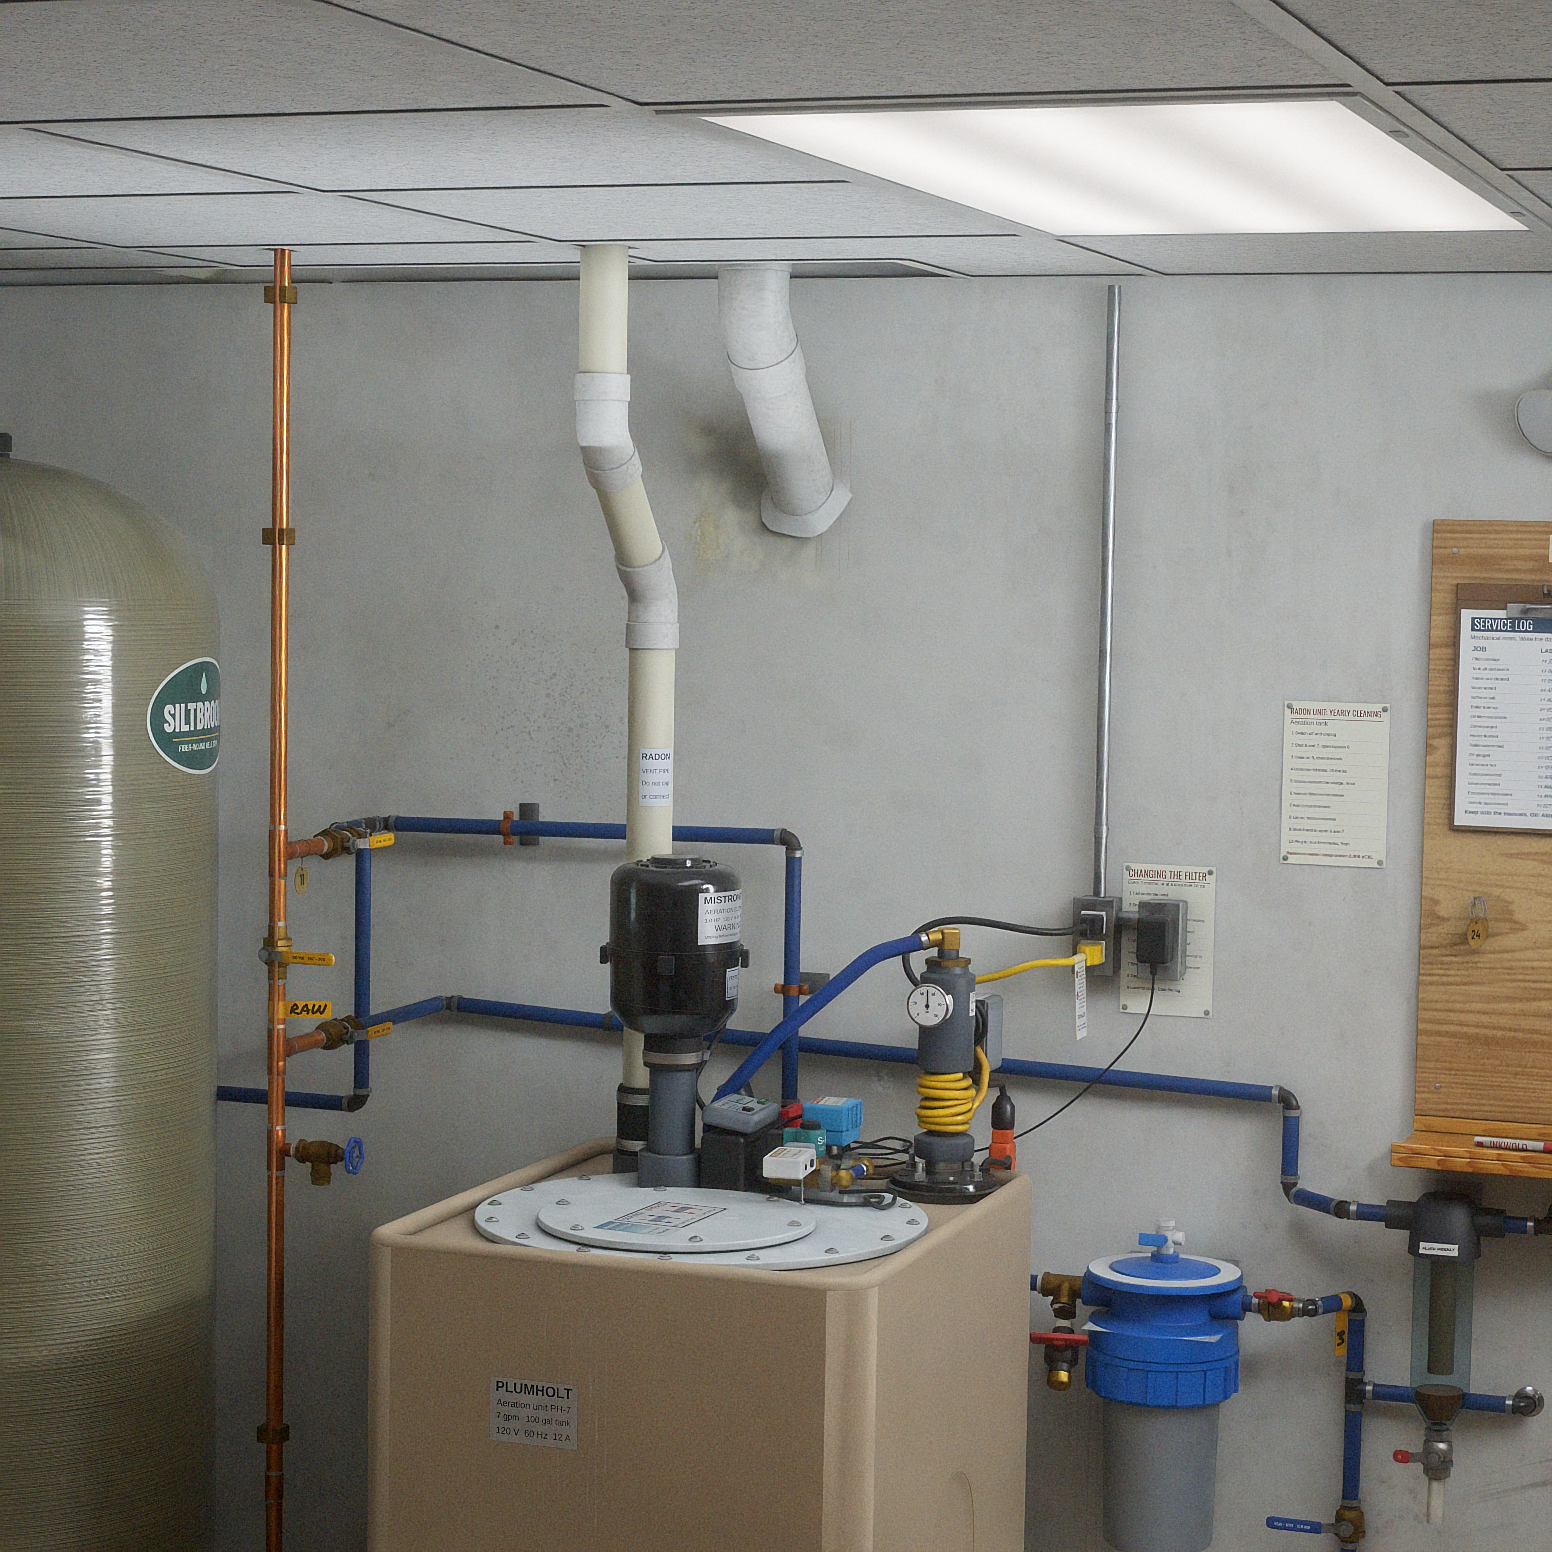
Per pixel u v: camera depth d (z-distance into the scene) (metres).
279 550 4.365
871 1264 3.939
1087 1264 4.618
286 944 4.401
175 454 5.020
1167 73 2.531
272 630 4.376
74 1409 4.218
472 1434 3.931
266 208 3.763
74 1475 4.224
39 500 4.213
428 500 4.884
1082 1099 4.606
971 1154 4.350
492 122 2.918
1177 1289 4.360
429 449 4.878
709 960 4.224
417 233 4.056
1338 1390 4.510
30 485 4.240
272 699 4.382
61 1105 4.180
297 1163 5.025
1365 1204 4.368
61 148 3.181
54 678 4.137
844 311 4.651
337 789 4.963
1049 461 4.565
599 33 2.378
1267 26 2.268
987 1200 4.229
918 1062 4.351
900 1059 4.651
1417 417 4.393
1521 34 2.301
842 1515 3.786
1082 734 4.573
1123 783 4.558
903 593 4.647
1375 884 4.450
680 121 2.829
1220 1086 4.500
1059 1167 4.623
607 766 4.814
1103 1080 4.554
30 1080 4.160
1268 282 4.448
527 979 4.878
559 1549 3.902
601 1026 4.802
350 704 4.947
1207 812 4.521
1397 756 4.430
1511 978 4.382
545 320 4.803
